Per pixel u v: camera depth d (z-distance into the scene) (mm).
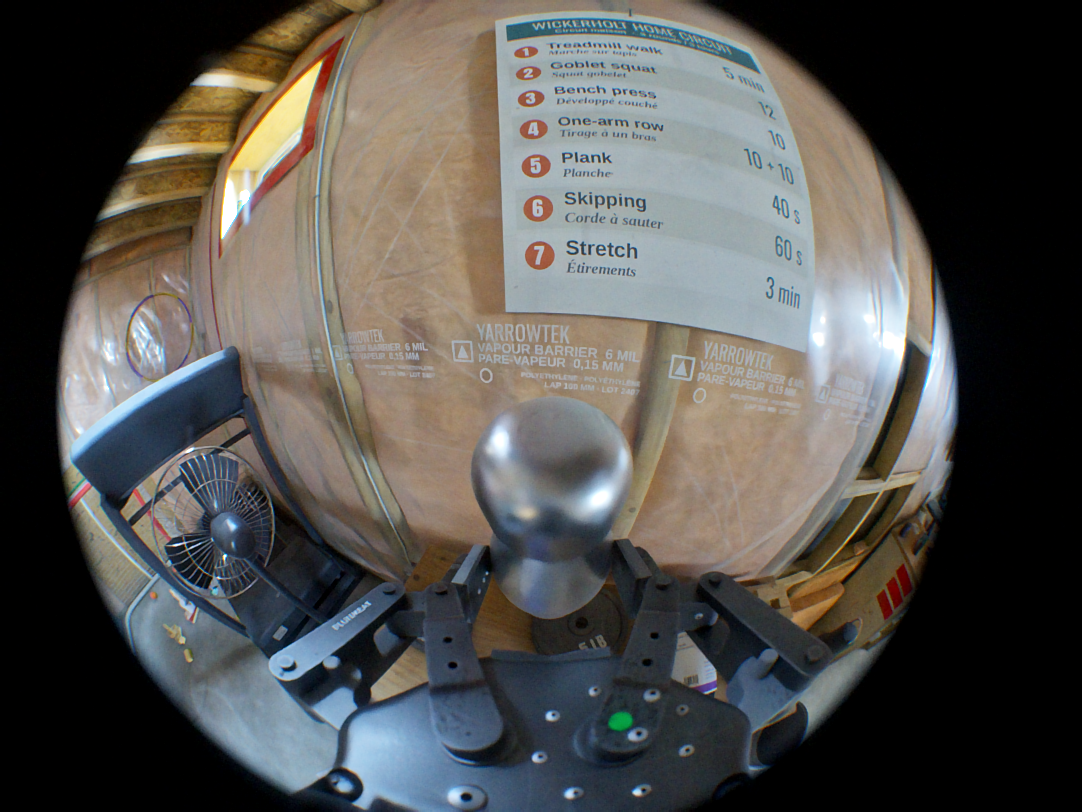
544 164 203
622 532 427
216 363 459
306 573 843
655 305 241
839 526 267
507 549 81
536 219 238
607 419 61
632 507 394
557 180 209
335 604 901
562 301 272
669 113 118
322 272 378
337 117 214
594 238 230
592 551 75
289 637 612
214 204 401
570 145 183
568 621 378
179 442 371
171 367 774
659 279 227
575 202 217
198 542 219
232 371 543
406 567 766
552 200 223
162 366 683
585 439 54
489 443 60
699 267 204
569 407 63
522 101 161
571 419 60
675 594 53
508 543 61
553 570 74
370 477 588
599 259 239
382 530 745
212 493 308
